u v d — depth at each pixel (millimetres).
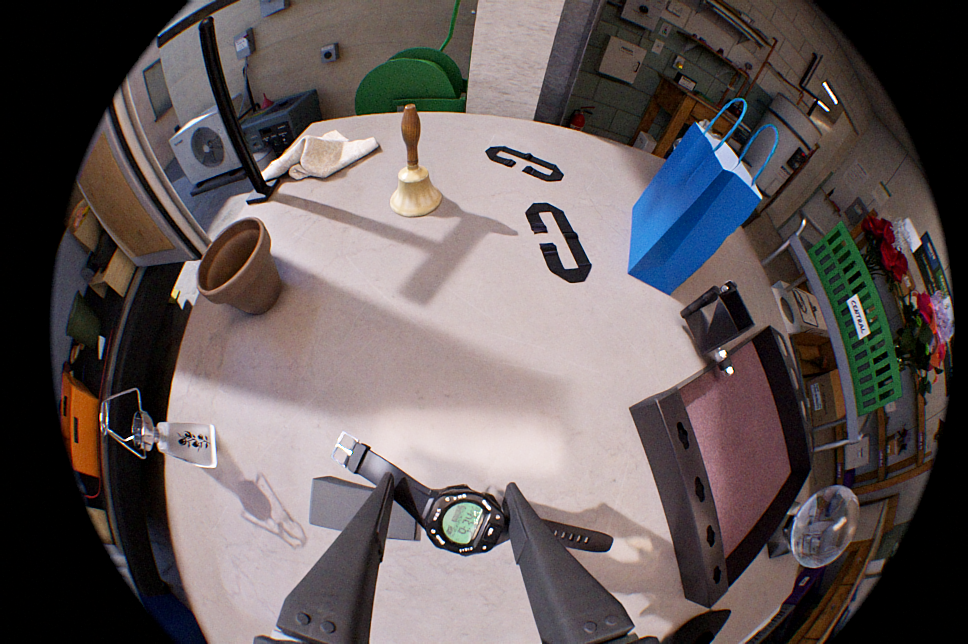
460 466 256
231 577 124
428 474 247
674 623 178
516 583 208
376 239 352
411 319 312
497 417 282
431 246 358
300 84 1157
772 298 468
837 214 1327
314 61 1024
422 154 448
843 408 570
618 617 54
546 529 104
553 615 60
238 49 542
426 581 197
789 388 307
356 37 961
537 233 395
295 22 641
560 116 672
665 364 338
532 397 296
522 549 100
